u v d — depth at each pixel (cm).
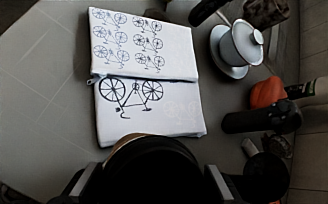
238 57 35.4
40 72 22.5
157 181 10.7
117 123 25.1
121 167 10.1
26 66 21.7
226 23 44.8
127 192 10.3
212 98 36.9
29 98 21.3
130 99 27.1
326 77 39.9
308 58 61.8
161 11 34.9
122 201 10.3
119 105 25.9
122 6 30.7
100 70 24.4
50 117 22.1
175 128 29.4
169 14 35.8
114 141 24.4
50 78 22.9
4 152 18.8
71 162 22.2
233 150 36.8
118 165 10.3
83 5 27.2
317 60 58.2
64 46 24.6
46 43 23.5
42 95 22.1
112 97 25.7
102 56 25.0
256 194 19.4
